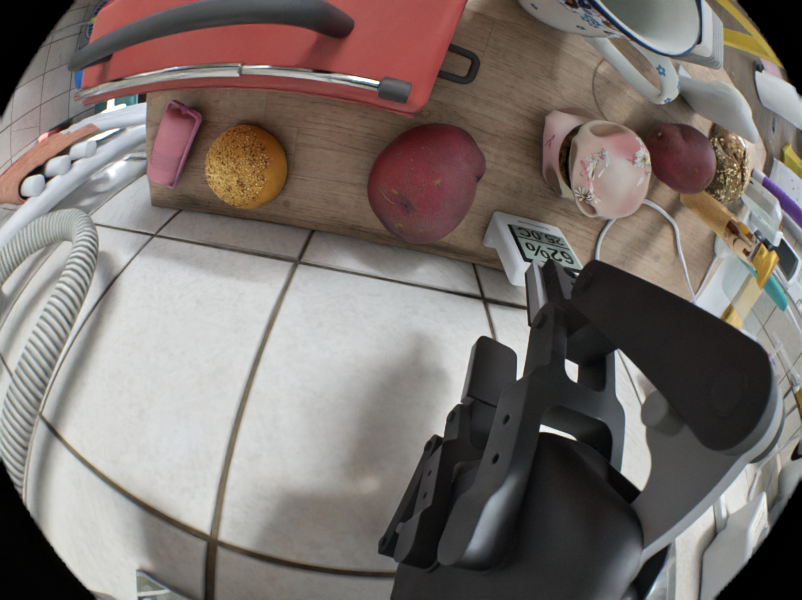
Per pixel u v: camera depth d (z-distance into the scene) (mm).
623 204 163
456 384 179
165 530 61
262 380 146
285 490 106
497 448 51
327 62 82
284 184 230
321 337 180
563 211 244
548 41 146
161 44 58
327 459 125
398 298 226
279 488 105
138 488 70
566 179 186
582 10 70
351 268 238
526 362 71
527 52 155
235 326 166
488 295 260
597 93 168
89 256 97
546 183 228
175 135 158
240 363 149
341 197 240
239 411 129
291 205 243
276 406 138
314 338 178
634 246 264
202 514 79
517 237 217
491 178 229
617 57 107
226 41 68
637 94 158
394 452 137
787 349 213
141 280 163
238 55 74
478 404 107
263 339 168
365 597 72
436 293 242
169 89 79
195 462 97
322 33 66
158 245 195
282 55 77
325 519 100
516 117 193
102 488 54
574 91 171
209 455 103
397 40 77
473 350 132
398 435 145
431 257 281
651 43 56
